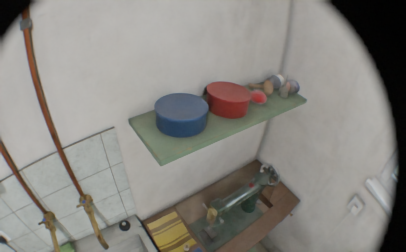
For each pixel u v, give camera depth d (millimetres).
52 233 582
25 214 562
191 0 453
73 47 382
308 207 1073
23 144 442
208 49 613
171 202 1100
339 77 619
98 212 801
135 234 879
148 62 536
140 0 387
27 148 459
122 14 393
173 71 604
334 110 721
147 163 805
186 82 661
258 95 687
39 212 603
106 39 420
